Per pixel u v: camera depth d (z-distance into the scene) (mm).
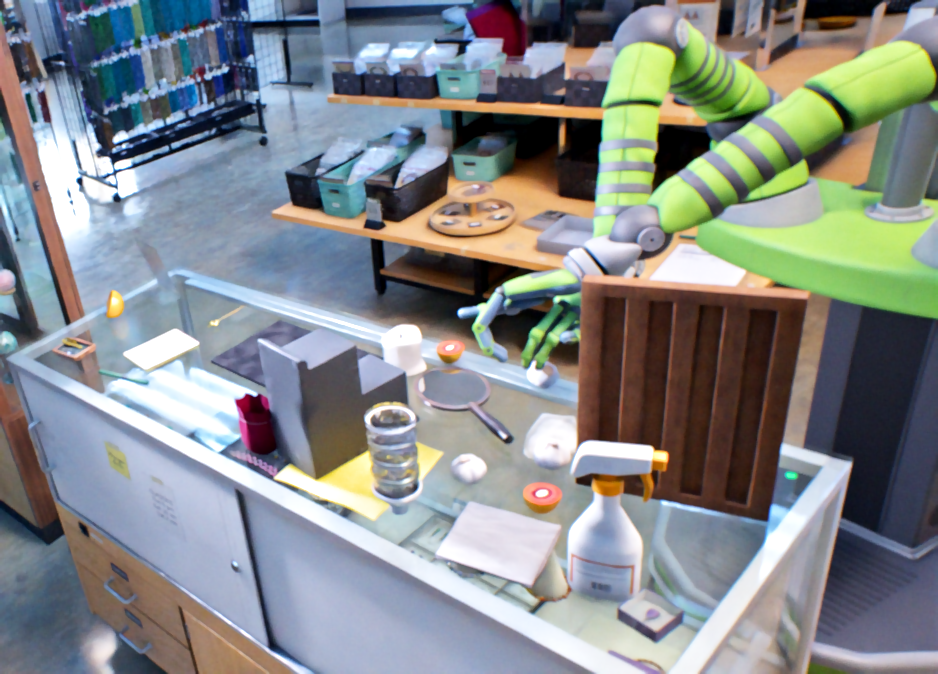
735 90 1557
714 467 1186
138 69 5902
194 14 5990
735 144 1158
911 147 1537
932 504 1874
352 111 6616
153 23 5873
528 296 1278
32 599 2707
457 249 3117
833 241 1574
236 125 6502
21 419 2696
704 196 1168
